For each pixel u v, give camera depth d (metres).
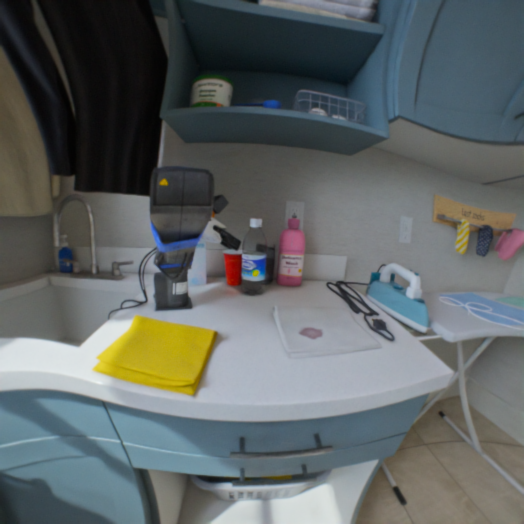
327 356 0.390
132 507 0.383
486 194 0.845
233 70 0.652
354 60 0.528
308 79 0.676
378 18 0.470
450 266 0.930
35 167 0.567
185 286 0.552
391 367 0.347
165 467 0.348
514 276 0.964
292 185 0.802
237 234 0.835
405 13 0.407
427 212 0.854
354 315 0.568
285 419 0.287
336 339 0.439
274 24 0.438
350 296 0.708
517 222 0.896
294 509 0.593
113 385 0.263
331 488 0.628
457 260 0.925
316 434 0.327
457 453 0.861
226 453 0.334
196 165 0.763
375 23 0.436
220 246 0.842
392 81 0.440
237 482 0.314
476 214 0.851
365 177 0.807
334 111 0.717
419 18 0.395
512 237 0.835
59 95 0.240
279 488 0.507
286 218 0.825
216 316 0.528
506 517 0.718
